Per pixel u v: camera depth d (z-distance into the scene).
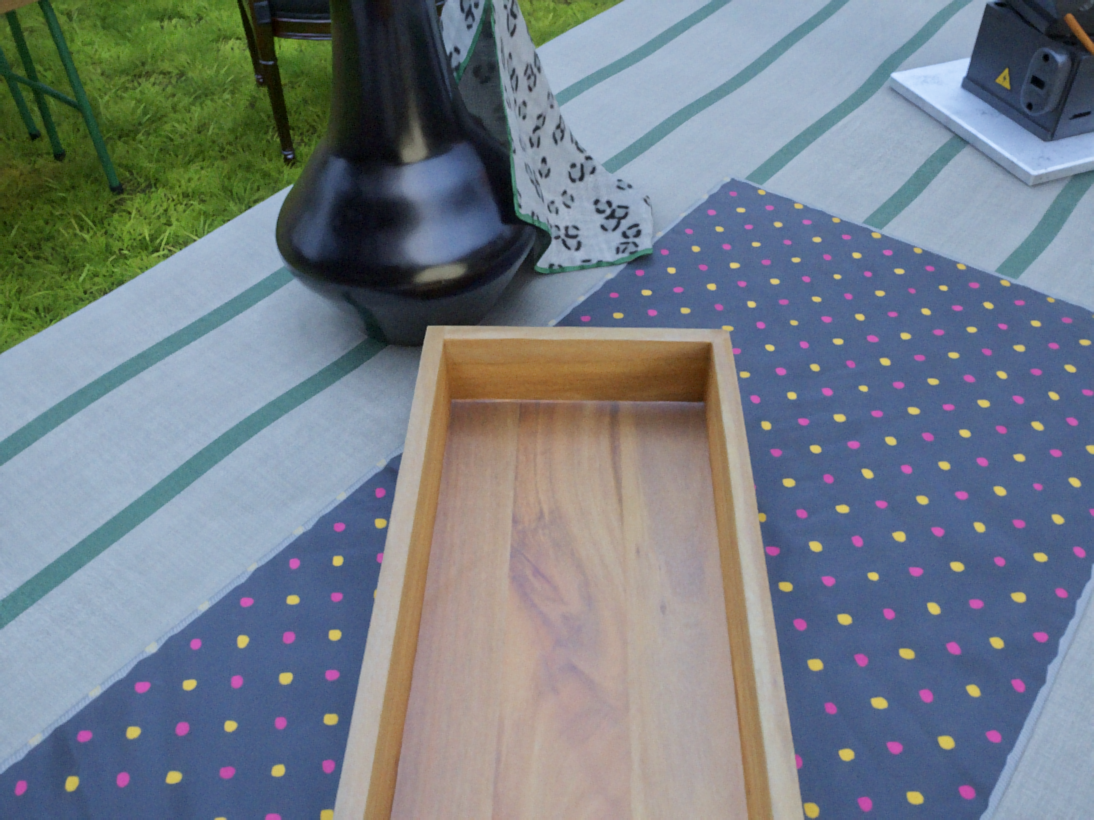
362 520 0.472
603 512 0.458
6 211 2.037
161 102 2.411
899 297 0.590
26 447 0.509
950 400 0.526
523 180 0.523
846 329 0.569
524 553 0.442
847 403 0.525
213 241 0.632
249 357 0.559
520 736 0.378
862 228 0.643
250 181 2.103
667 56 0.830
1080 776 0.376
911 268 0.611
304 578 0.447
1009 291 0.593
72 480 0.493
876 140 0.726
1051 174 0.678
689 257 0.621
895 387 0.533
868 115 0.754
